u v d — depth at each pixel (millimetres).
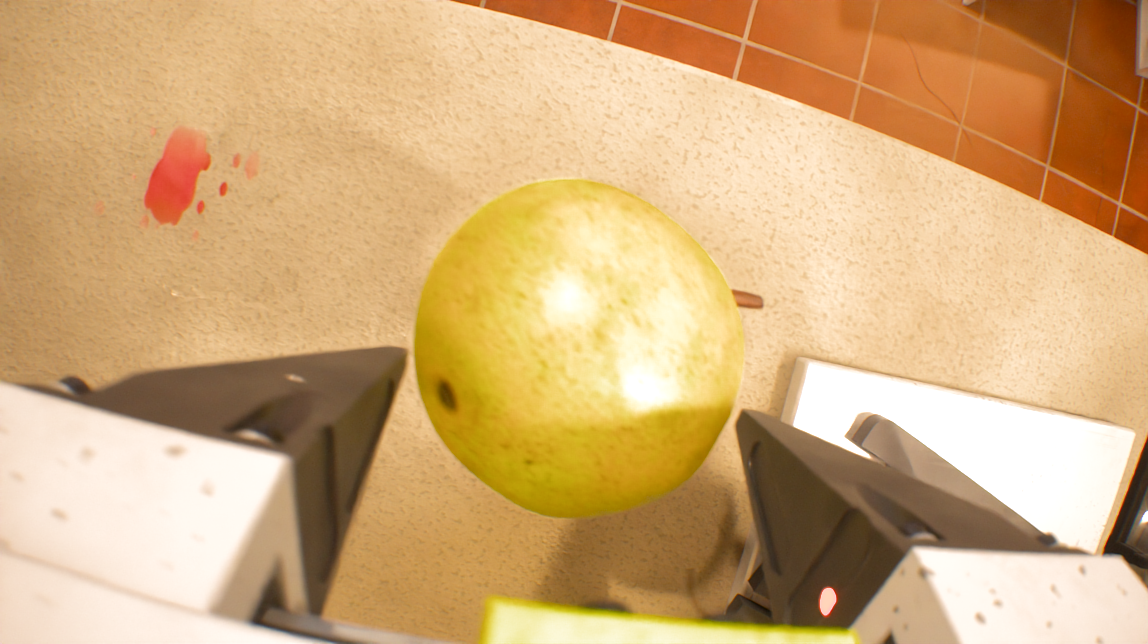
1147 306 293
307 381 90
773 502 110
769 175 275
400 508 288
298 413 81
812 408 275
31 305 266
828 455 108
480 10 261
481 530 291
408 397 281
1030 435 283
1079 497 290
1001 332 290
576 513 111
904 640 65
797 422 275
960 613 60
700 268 105
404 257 273
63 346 270
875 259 282
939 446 281
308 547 72
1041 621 60
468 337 100
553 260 98
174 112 259
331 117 263
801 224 278
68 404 57
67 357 271
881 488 94
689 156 272
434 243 272
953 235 282
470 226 112
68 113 255
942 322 287
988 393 294
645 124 270
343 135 264
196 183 264
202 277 270
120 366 273
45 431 53
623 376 95
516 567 294
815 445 113
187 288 270
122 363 273
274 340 275
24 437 51
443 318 105
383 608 295
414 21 260
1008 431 282
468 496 288
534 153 269
